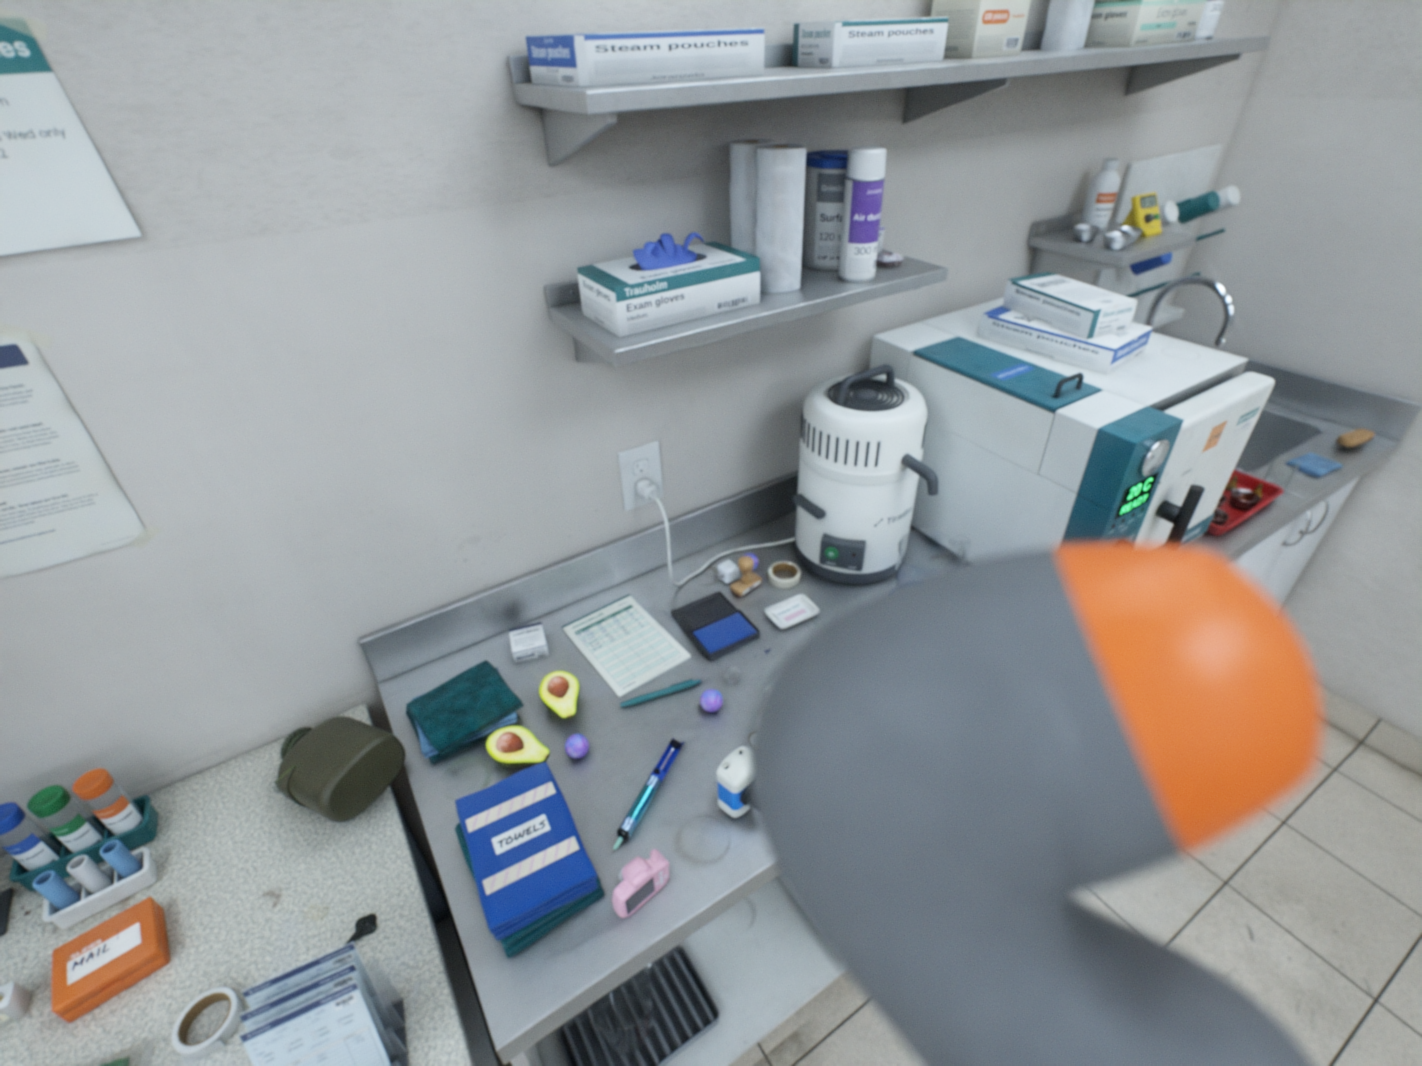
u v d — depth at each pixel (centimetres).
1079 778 23.0
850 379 122.6
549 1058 140.0
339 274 90.0
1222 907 172.8
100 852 92.1
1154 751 22.7
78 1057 81.0
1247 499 157.0
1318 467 167.3
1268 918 170.6
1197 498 115.5
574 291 107.1
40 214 73.0
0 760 95.7
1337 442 175.6
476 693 112.9
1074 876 24.4
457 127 89.5
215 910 93.7
